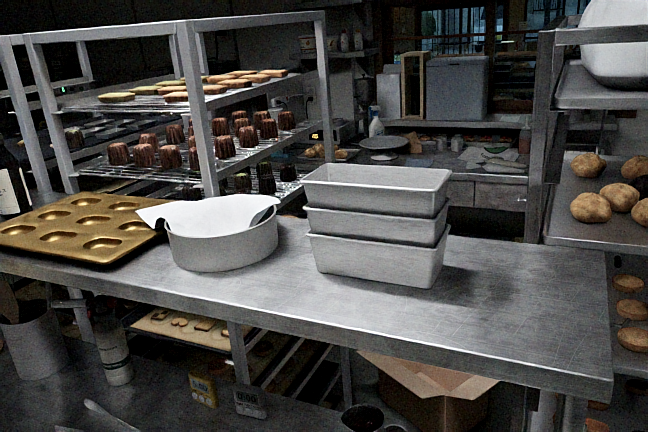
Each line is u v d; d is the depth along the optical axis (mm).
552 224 1046
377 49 3271
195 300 714
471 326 599
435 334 590
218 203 898
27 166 1358
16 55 4759
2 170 1034
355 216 682
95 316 1184
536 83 861
